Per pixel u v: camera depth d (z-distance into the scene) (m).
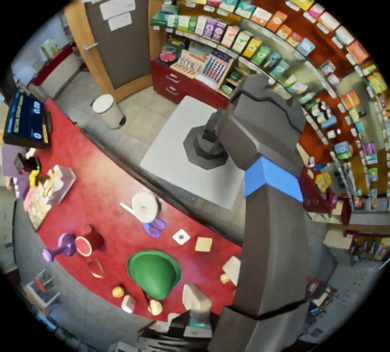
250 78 0.102
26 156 0.341
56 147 0.415
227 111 0.106
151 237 0.459
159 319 0.383
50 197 0.318
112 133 1.430
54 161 0.406
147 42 0.852
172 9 0.413
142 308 0.384
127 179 0.473
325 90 0.502
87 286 0.345
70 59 0.956
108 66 0.862
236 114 0.111
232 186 0.543
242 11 0.263
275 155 0.083
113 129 1.433
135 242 0.444
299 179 1.275
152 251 0.446
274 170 0.077
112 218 0.441
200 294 0.165
